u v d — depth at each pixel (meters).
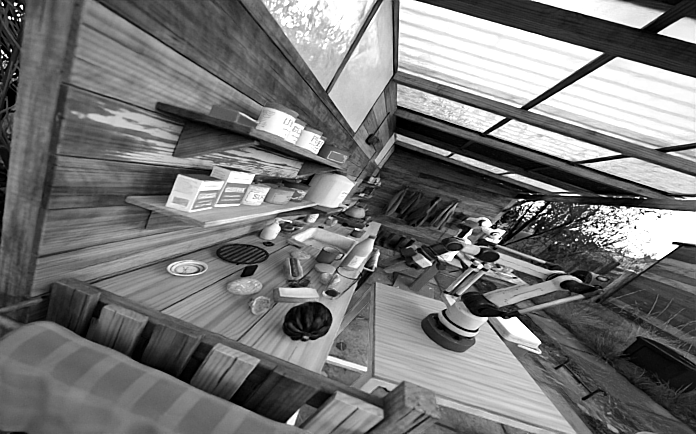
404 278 2.658
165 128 0.423
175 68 0.373
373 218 4.059
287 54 0.546
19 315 0.444
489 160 2.406
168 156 0.465
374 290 0.902
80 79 0.293
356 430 0.360
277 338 0.499
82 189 0.374
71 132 0.319
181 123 0.442
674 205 1.544
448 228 3.771
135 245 0.544
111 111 0.340
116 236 0.486
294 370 0.396
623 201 1.896
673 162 1.163
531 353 1.851
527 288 0.636
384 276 2.573
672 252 3.390
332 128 1.058
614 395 1.619
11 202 0.366
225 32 0.400
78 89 0.297
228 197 0.547
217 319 0.504
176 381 0.345
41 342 0.344
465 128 1.851
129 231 0.505
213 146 0.445
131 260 0.565
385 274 2.641
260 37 0.461
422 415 0.336
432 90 1.280
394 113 1.903
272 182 0.911
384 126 1.941
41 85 0.298
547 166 2.020
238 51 0.442
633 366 2.022
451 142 2.369
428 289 2.536
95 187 0.388
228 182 0.513
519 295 0.633
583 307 3.522
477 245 0.658
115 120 0.351
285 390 0.367
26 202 0.359
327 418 0.365
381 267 2.835
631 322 3.254
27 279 0.407
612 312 3.532
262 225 1.123
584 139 1.215
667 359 1.858
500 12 0.669
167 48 0.347
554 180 2.414
